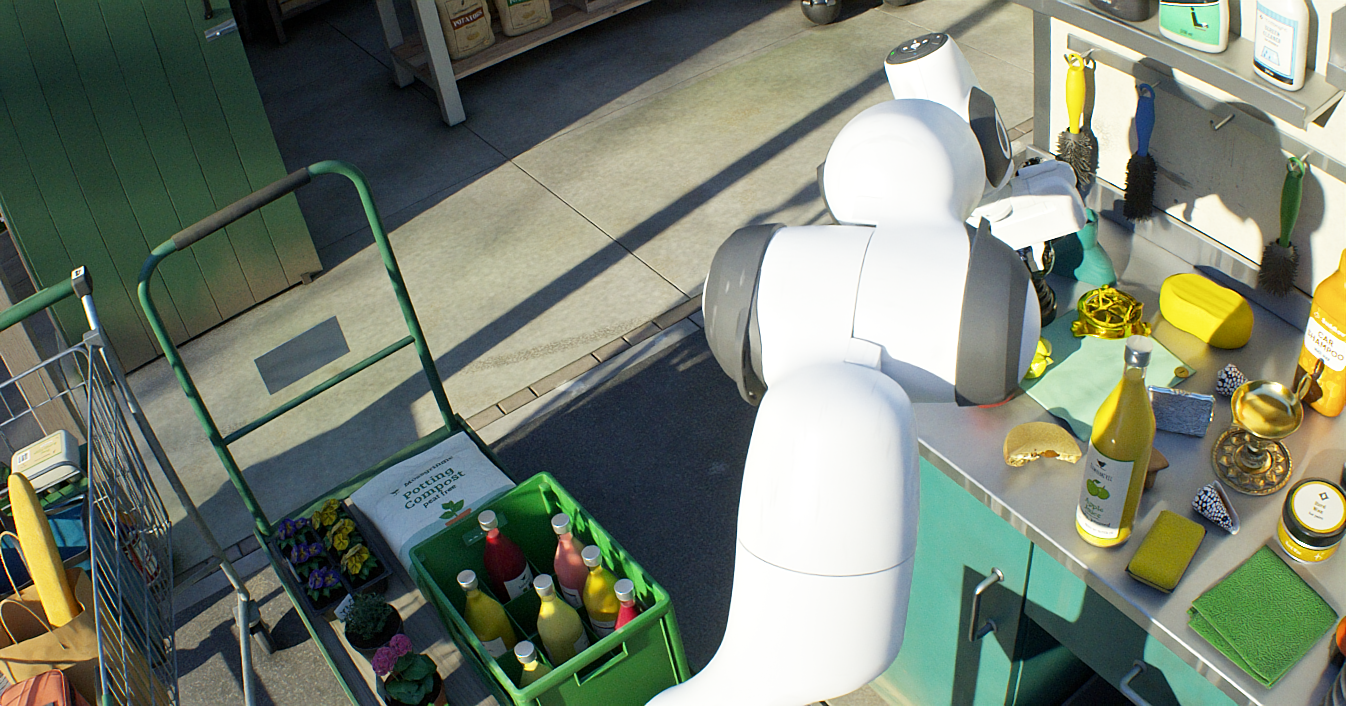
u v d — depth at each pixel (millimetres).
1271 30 1191
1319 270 1402
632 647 1780
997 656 1549
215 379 3290
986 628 1515
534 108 4326
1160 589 1181
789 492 627
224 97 3156
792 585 634
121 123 2992
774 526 635
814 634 637
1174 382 1443
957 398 676
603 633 1924
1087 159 1703
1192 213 1598
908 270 668
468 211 3796
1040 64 1748
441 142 4236
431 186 3978
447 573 2008
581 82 4440
